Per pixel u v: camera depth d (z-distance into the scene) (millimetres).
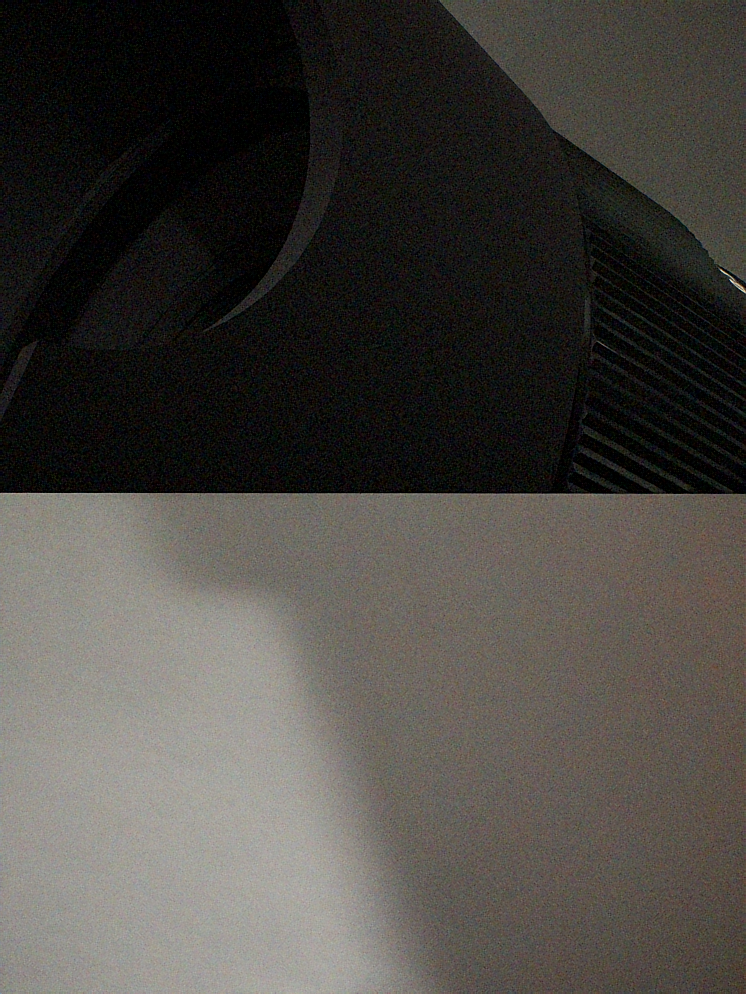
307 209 76
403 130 80
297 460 74
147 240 132
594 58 148
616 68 149
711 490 97
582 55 147
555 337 88
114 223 133
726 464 99
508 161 89
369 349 76
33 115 133
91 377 65
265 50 119
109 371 66
